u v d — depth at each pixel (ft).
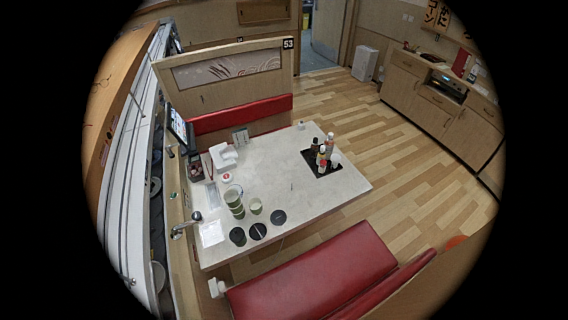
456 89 6.340
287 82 5.430
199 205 3.282
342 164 3.986
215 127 5.122
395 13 8.740
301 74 12.384
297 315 2.862
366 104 9.906
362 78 11.491
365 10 10.324
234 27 8.687
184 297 1.994
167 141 3.891
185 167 3.881
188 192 3.462
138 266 1.607
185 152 3.185
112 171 2.376
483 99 5.406
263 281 3.231
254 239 2.843
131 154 2.668
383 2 9.064
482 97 5.416
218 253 2.731
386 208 5.743
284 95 5.515
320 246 3.694
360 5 10.486
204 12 7.659
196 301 1.978
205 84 4.438
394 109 9.516
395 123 8.795
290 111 6.211
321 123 8.705
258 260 4.704
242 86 4.890
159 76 3.784
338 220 5.485
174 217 2.718
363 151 7.468
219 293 2.544
